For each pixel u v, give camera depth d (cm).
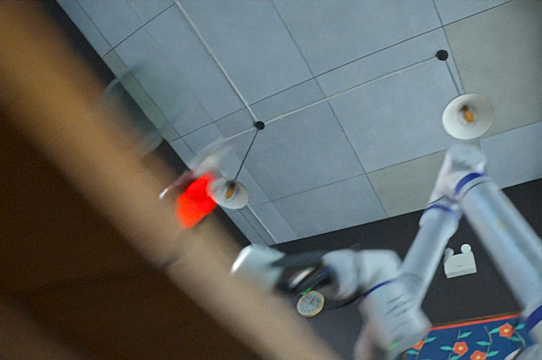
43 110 17.8
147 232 22.0
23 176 20.8
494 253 87.3
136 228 21.6
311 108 358.7
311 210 449.3
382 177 395.2
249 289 29.0
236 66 344.8
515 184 362.4
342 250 431.8
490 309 284.6
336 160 393.3
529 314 72.4
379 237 416.2
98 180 19.9
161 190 23.9
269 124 380.9
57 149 18.5
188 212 25.6
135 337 33.9
